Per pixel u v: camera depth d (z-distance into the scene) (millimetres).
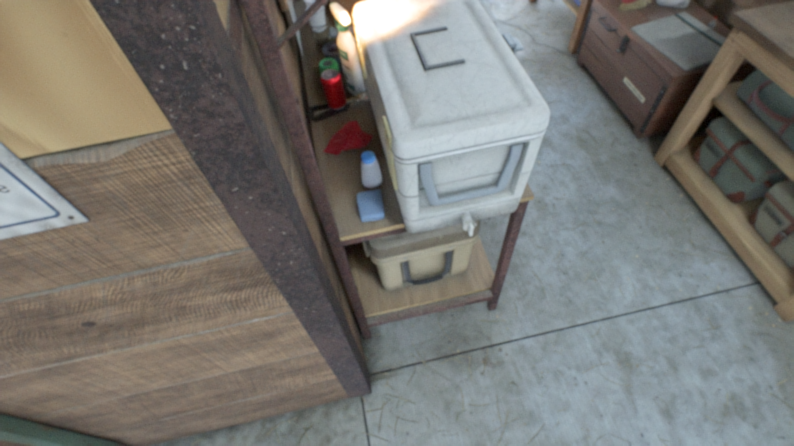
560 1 3251
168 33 433
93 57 440
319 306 989
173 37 438
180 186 608
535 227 2084
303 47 1717
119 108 492
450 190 1043
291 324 1042
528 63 2838
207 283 821
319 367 1333
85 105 480
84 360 969
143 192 603
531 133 902
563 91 2649
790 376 1613
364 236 1193
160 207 633
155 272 758
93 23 415
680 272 1891
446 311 1865
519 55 2896
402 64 1003
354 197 1244
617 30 2330
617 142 2369
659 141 2350
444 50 1023
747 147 1831
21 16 397
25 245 639
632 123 2371
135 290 790
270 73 736
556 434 1557
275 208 682
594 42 2554
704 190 2010
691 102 1956
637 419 1566
